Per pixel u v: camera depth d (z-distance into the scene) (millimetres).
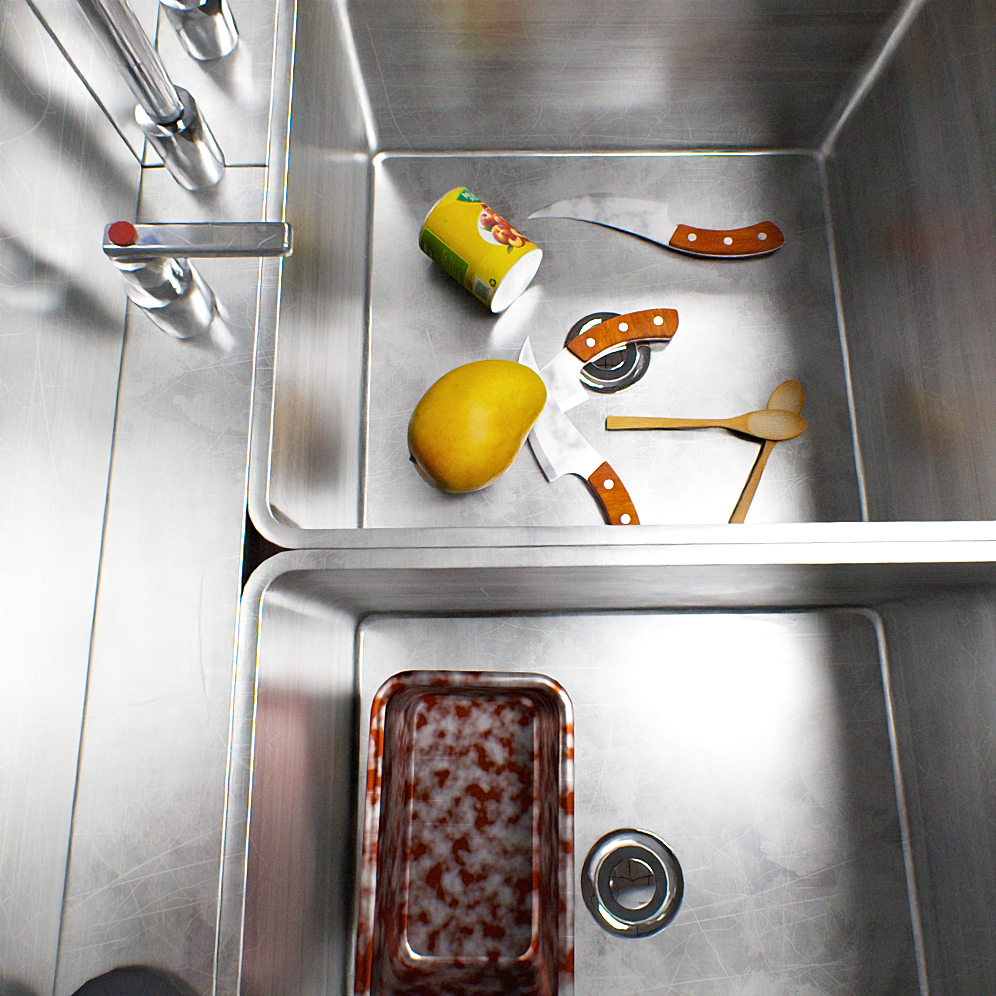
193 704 415
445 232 738
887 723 703
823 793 689
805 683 711
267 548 823
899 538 440
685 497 751
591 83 744
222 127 498
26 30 368
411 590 541
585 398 767
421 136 813
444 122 793
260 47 512
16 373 358
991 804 566
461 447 673
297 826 499
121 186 461
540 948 646
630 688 709
